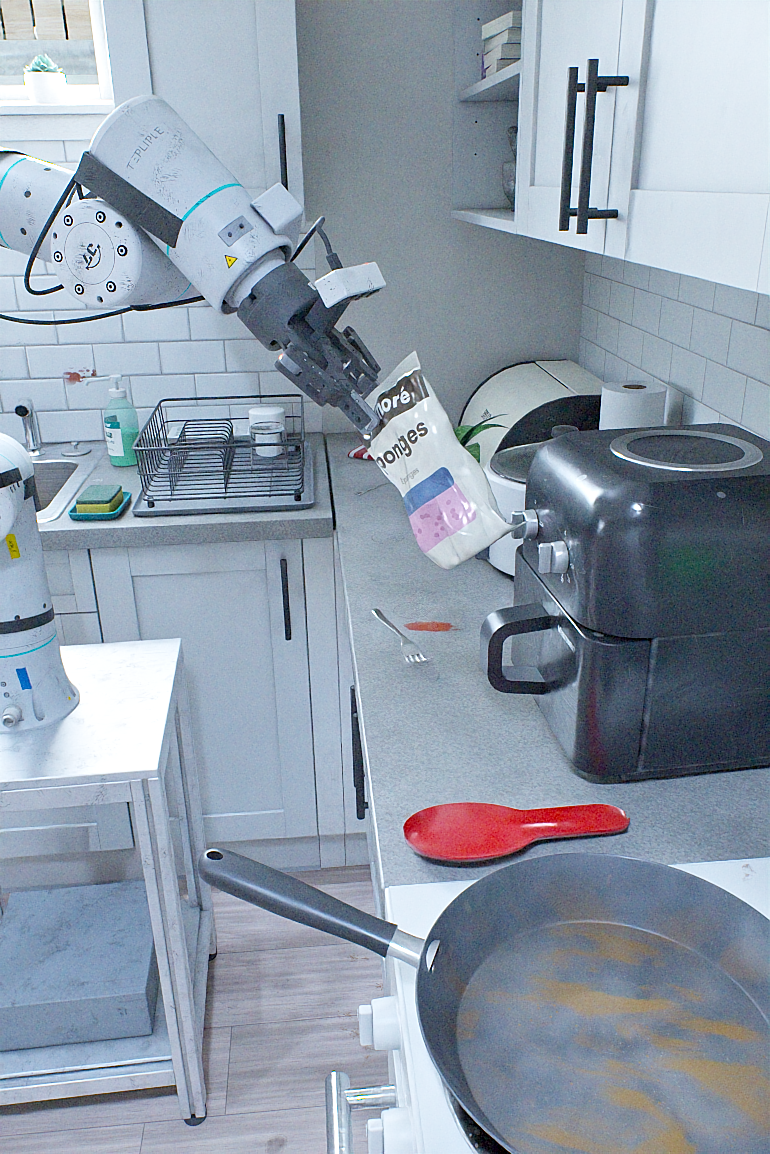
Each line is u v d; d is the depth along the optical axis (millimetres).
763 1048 626
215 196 837
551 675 978
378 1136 658
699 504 826
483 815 887
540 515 974
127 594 1758
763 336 1338
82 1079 1495
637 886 732
